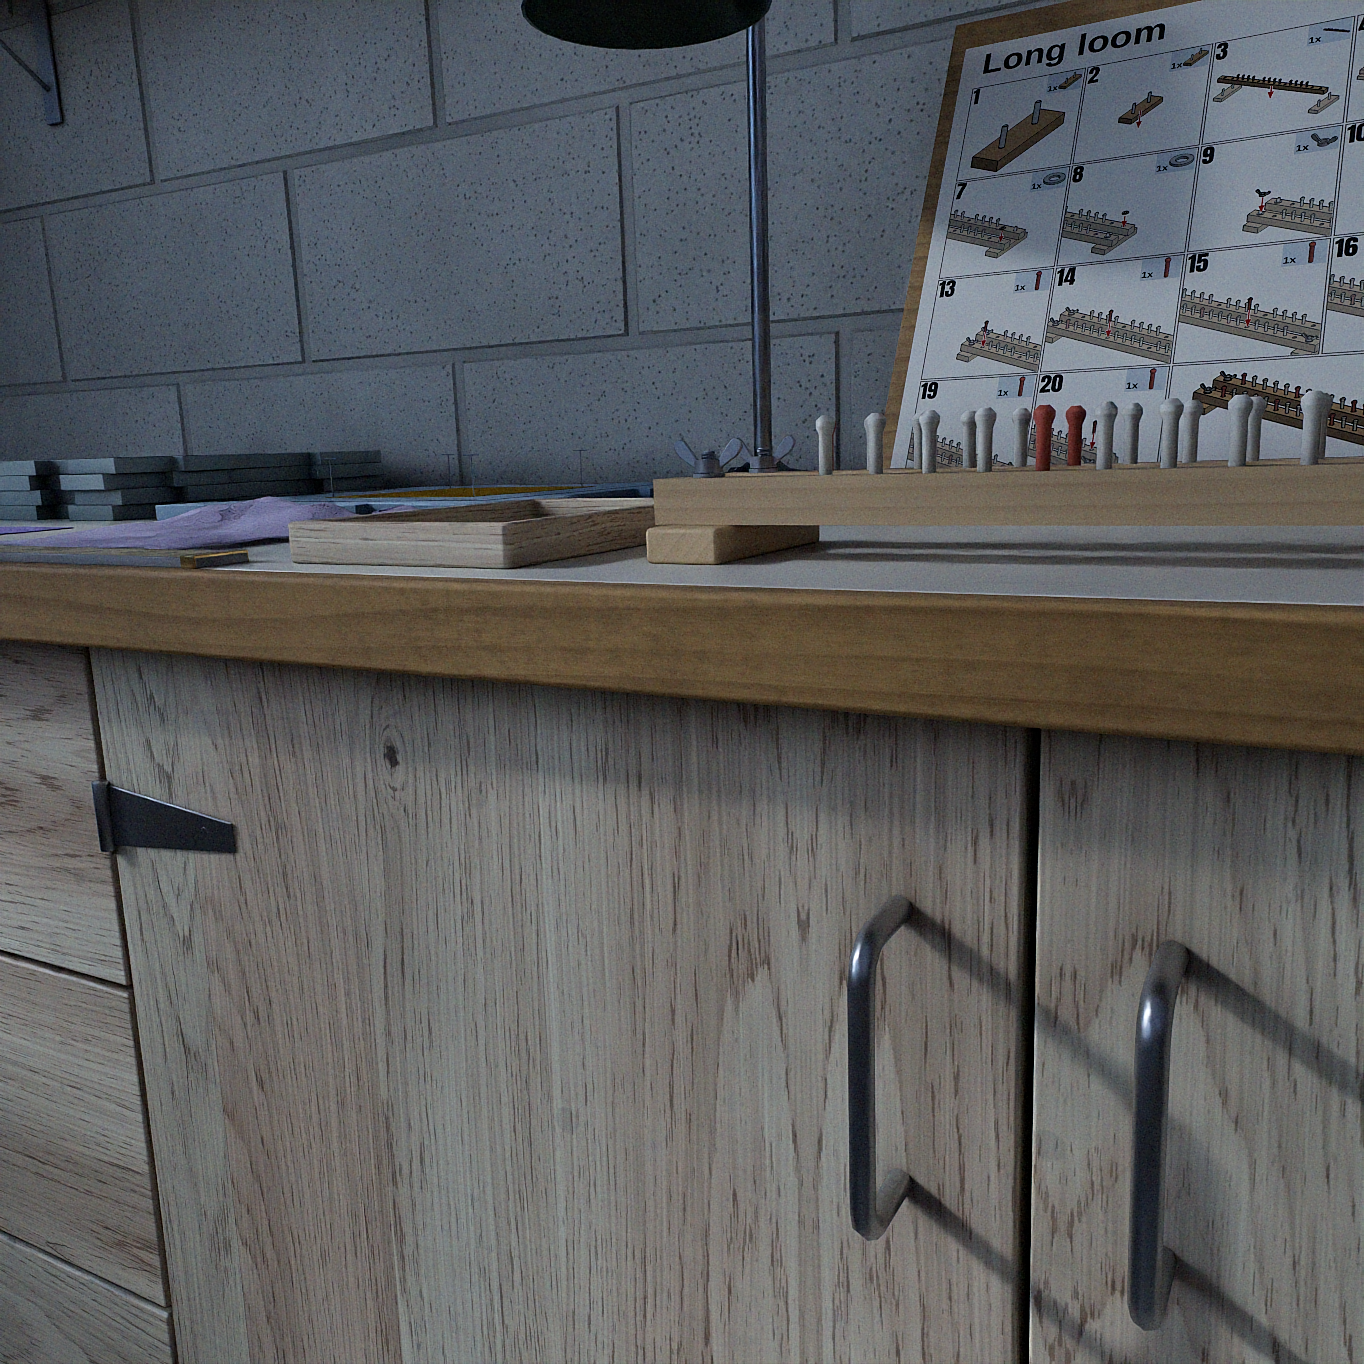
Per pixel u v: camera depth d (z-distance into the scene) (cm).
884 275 95.5
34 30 137.8
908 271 94.5
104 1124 66.0
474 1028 50.7
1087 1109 37.9
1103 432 39.8
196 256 132.8
